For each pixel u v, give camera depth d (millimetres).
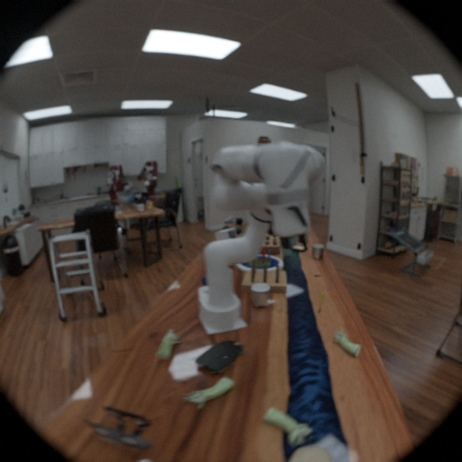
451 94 2717
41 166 4652
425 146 4491
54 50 1807
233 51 2839
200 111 6397
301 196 407
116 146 5571
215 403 474
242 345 666
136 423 372
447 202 4253
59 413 353
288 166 395
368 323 1902
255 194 642
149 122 5845
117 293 2594
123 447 317
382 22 1566
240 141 5499
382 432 320
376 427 339
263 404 467
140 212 3355
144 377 543
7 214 3303
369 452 281
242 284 1042
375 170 3316
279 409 448
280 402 469
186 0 1562
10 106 2811
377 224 3586
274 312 876
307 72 3496
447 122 3838
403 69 2551
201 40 2460
